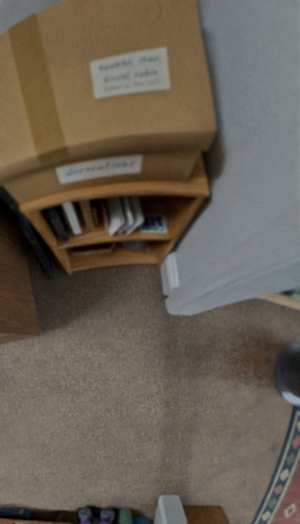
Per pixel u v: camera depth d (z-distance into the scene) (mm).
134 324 774
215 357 748
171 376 865
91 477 1299
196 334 718
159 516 1229
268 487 1006
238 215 119
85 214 298
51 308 808
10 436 1261
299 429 750
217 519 1097
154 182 142
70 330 855
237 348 684
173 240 346
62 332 868
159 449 1092
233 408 850
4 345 953
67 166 123
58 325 851
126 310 745
